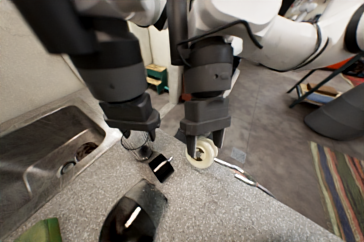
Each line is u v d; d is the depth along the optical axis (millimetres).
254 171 1058
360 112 1040
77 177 260
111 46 96
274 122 1501
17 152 391
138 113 164
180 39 153
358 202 880
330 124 1233
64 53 74
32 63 391
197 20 135
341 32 155
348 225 788
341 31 155
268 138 1320
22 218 207
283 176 1024
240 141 1296
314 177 1015
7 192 329
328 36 167
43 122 416
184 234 192
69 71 486
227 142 1288
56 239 182
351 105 1080
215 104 178
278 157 1153
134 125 184
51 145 468
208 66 145
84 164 278
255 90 2077
